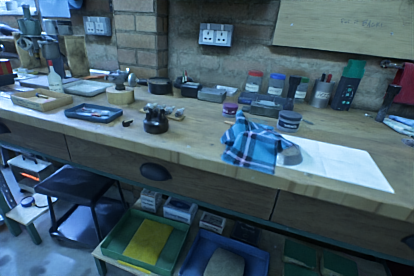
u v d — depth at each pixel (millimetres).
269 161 474
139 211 1162
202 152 496
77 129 573
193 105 789
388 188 419
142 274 918
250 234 1108
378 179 445
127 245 1030
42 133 695
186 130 595
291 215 514
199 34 942
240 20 903
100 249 1005
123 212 1341
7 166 1775
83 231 1196
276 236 1142
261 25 885
